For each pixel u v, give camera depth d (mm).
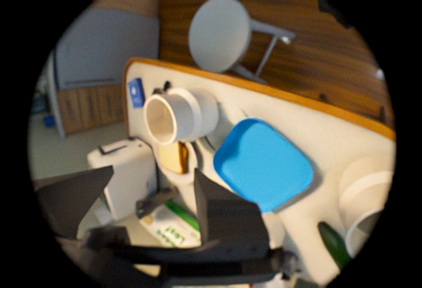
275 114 288
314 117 251
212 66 660
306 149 273
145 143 573
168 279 65
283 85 919
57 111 956
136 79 485
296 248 343
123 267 52
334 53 717
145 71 476
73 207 100
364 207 151
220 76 322
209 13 592
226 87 331
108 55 1083
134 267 55
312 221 302
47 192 79
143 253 67
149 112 335
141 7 1130
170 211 538
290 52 840
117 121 1404
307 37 765
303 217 312
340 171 248
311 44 766
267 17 845
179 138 309
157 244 581
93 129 1246
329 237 258
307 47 782
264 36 892
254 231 71
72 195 99
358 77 684
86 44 933
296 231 331
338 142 239
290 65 862
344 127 228
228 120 352
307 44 777
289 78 888
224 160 391
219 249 68
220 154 389
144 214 452
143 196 579
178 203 592
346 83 727
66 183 94
